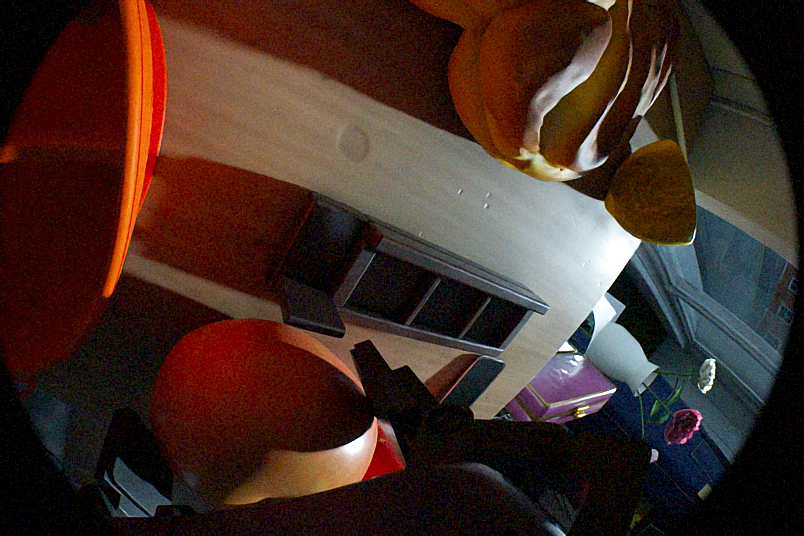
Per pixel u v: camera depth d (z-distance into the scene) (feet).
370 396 0.338
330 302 0.407
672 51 0.315
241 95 0.332
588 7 0.255
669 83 0.510
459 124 0.431
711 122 0.644
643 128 0.548
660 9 0.272
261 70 0.326
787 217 0.408
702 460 2.056
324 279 0.431
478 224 0.512
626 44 0.287
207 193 0.367
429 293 0.471
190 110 0.318
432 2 0.298
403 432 0.264
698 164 0.665
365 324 0.460
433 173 0.451
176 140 0.327
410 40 0.361
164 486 0.271
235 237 0.402
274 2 0.292
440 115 0.418
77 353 0.376
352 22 0.331
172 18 0.258
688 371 6.024
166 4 0.246
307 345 0.382
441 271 0.433
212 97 0.321
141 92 0.176
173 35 0.269
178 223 0.369
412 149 0.427
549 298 0.652
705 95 0.587
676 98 0.518
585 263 0.647
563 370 1.530
